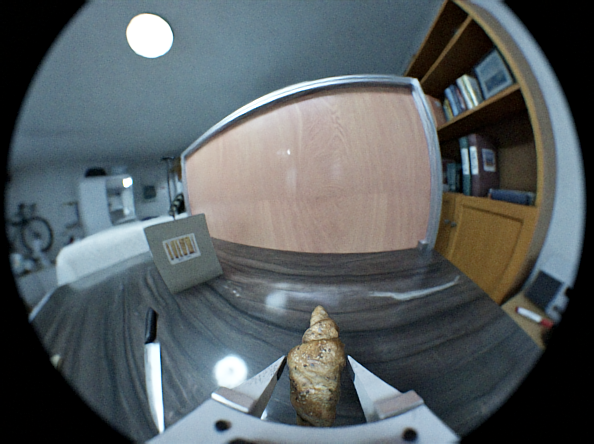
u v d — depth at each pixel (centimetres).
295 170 48.8
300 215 51.5
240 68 64.7
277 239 57.6
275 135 48.9
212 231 77.4
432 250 28.5
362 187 41.2
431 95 30.7
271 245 59.6
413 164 32.0
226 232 70.8
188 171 79.8
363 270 33.8
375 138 35.9
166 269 21.9
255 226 60.8
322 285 31.3
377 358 7.2
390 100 29.3
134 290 13.8
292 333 16.6
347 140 39.9
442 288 12.9
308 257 48.7
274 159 51.0
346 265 38.9
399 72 52.5
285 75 85.3
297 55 59.4
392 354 6.6
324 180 45.7
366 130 36.5
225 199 65.7
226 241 71.0
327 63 68.0
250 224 61.8
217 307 21.9
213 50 35.6
